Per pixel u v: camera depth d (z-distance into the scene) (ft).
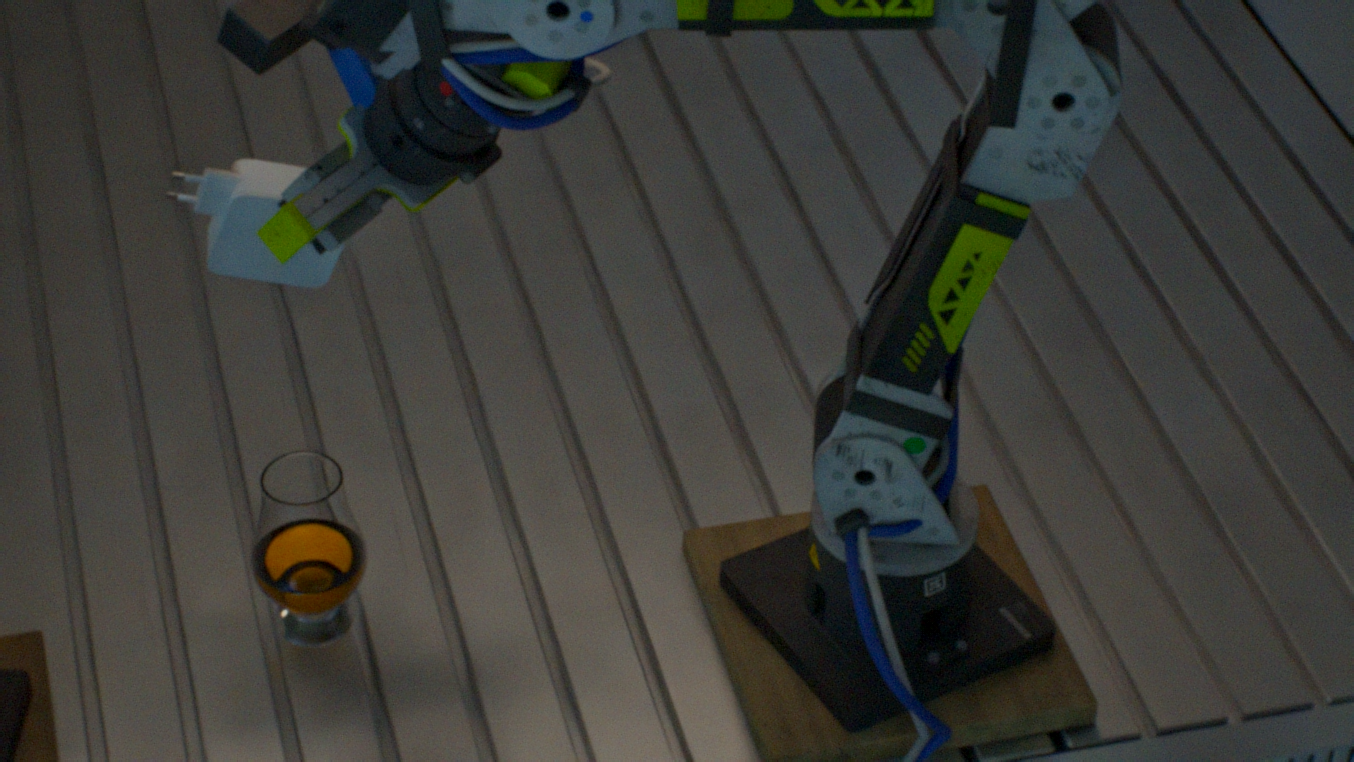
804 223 6.456
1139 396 5.976
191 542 5.530
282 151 6.568
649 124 6.685
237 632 5.339
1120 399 5.928
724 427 5.832
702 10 4.372
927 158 6.612
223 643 5.316
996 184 4.562
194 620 5.362
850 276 6.240
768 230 6.366
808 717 5.117
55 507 5.601
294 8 4.627
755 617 5.282
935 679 5.130
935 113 6.745
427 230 6.344
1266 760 5.158
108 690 5.215
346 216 4.795
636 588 5.454
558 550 5.533
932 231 4.646
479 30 4.425
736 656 5.234
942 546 5.079
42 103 6.702
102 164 6.518
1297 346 6.078
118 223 6.338
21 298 6.119
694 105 6.751
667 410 5.870
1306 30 6.860
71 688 5.217
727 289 6.194
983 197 4.561
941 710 5.137
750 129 6.677
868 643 4.864
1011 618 5.255
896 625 5.135
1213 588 5.486
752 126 6.756
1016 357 6.030
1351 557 5.563
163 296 6.135
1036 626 5.240
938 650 5.153
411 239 6.313
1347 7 6.631
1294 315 6.163
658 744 5.137
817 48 6.956
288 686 5.234
